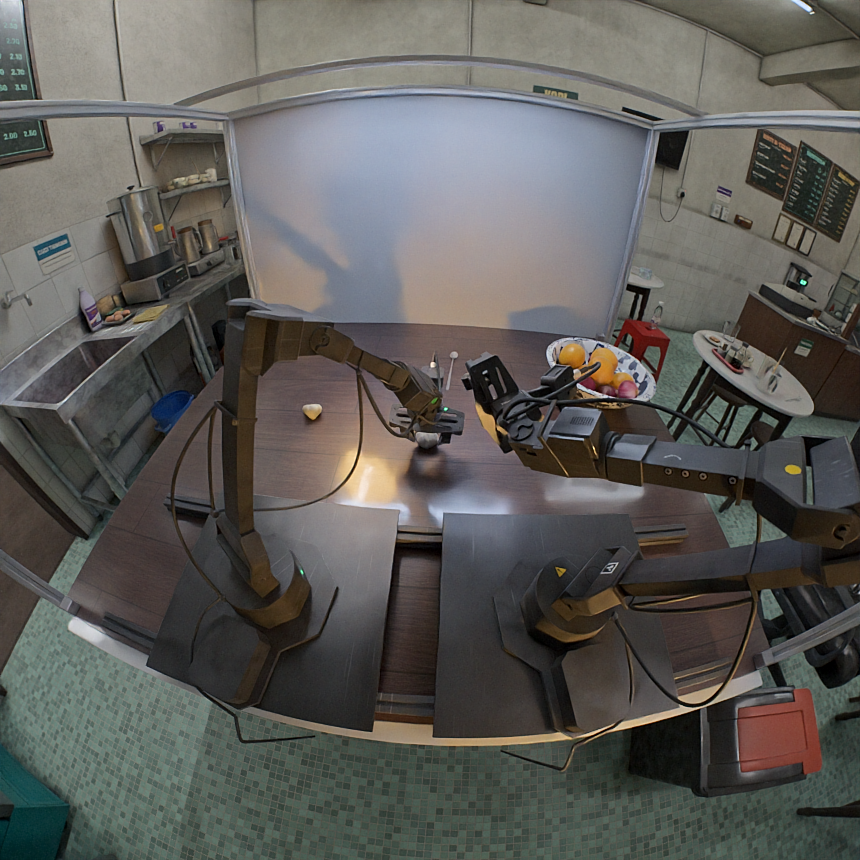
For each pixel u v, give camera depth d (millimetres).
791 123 255
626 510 640
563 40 1614
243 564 373
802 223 2046
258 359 283
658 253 2786
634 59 1584
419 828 582
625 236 961
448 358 1082
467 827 581
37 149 631
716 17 968
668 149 2005
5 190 574
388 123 797
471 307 1218
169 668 353
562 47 1661
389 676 419
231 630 377
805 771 249
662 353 2082
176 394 1682
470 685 382
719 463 198
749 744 366
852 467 111
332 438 802
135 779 536
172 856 377
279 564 436
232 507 349
